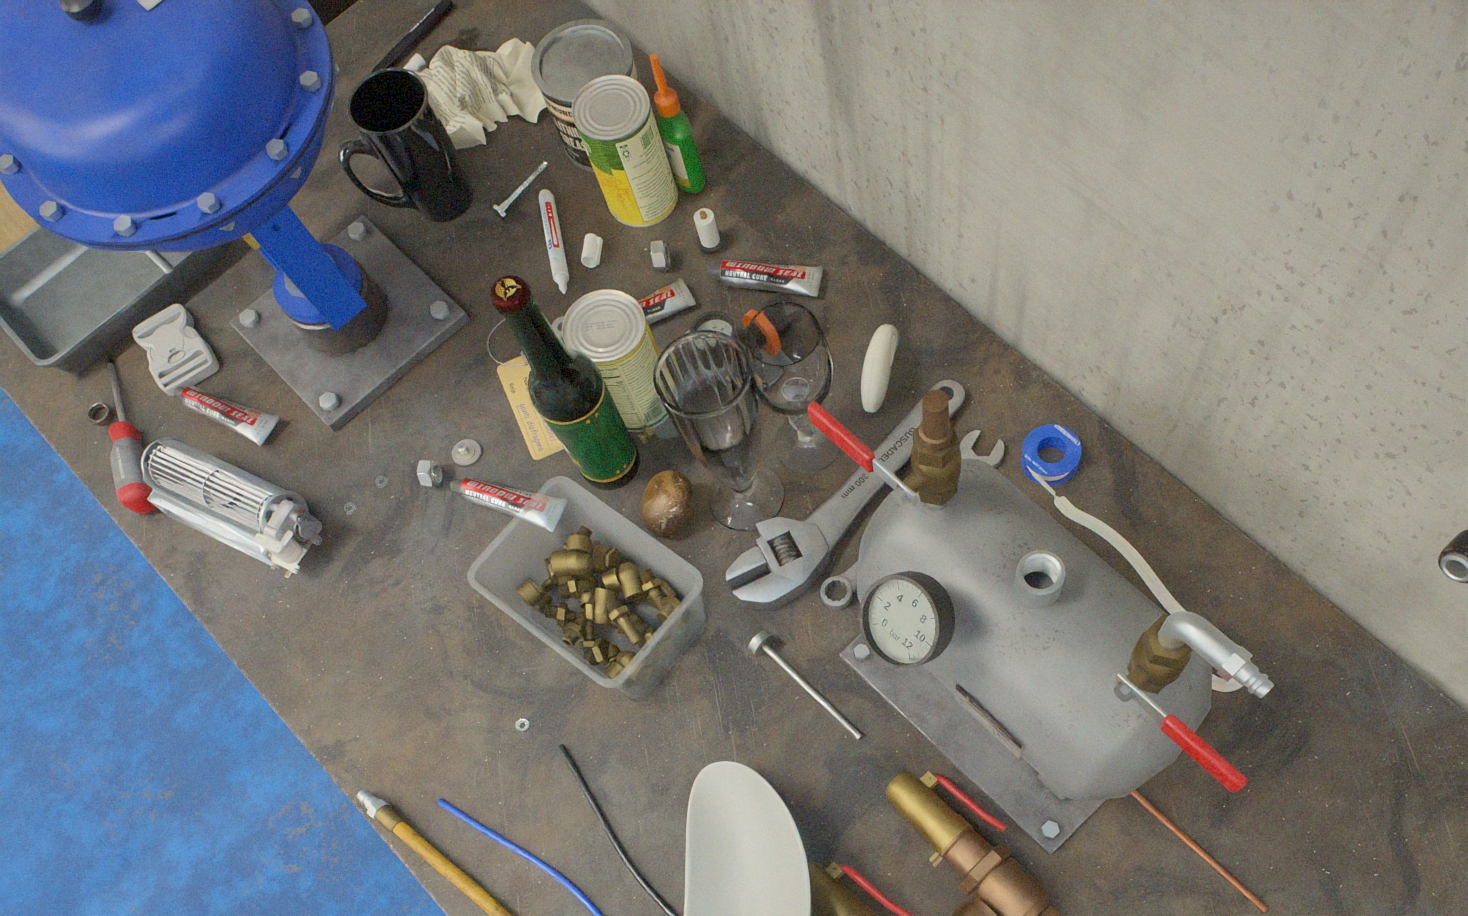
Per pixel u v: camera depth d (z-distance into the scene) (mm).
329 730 883
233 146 704
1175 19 567
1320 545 811
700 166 972
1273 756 812
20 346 967
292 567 900
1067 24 626
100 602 1916
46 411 989
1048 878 803
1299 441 742
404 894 1729
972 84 727
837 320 944
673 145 936
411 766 869
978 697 707
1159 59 594
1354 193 562
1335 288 618
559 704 872
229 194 714
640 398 888
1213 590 850
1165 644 566
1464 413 614
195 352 976
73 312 1015
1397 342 613
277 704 893
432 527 924
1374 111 520
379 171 1030
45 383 998
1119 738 649
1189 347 757
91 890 1776
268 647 907
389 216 1015
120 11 681
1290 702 822
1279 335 681
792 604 877
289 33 738
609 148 899
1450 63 476
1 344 1014
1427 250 554
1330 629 834
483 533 918
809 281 941
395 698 885
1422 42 478
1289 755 812
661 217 984
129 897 1767
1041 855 808
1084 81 648
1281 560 866
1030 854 808
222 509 903
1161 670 585
